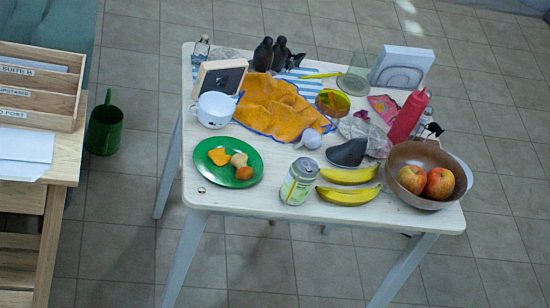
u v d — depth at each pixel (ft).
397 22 12.998
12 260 7.262
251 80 7.141
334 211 6.372
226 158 6.393
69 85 5.995
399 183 6.542
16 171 5.583
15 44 5.874
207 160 6.376
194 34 11.410
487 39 13.342
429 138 7.314
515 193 10.817
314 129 6.814
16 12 6.751
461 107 11.848
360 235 9.557
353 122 7.097
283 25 12.124
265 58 7.136
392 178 6.467
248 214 6.470
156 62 10.777
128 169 9.335
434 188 6.564
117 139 9.276
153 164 9.489
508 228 10.306
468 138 11.380
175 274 6.953
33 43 6.929
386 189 6.702
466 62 12.707
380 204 6.561
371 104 7.396
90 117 9.100
